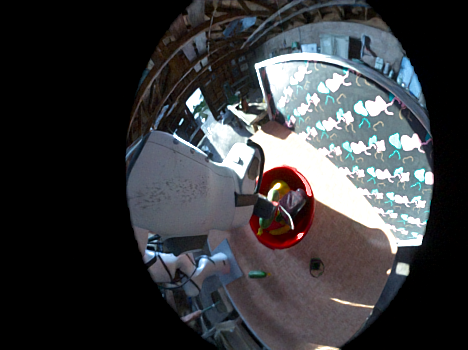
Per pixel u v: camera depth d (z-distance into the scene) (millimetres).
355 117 273
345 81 217
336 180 545
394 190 149
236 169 125
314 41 1224
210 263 254
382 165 211
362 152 320
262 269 376
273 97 743
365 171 342
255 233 384
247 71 3521
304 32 1149
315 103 449
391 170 158
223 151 2206
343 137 407
